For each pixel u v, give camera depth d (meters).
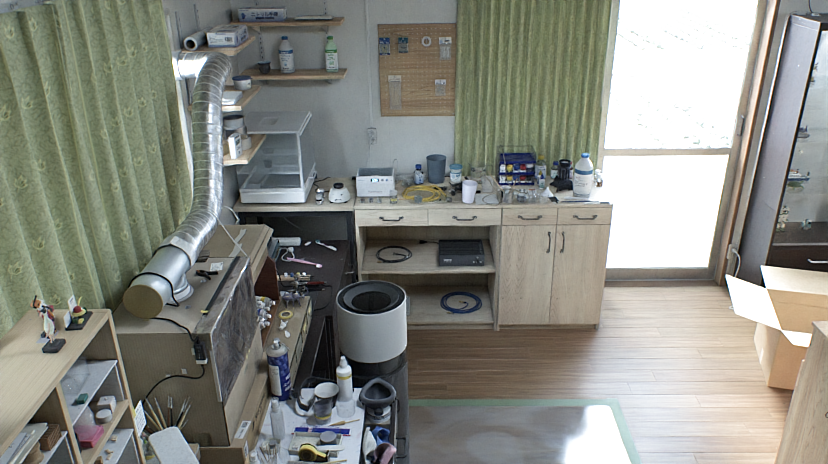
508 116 3.856
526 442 3.106
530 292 3.804
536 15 3.654
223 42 2.913
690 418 3.241
